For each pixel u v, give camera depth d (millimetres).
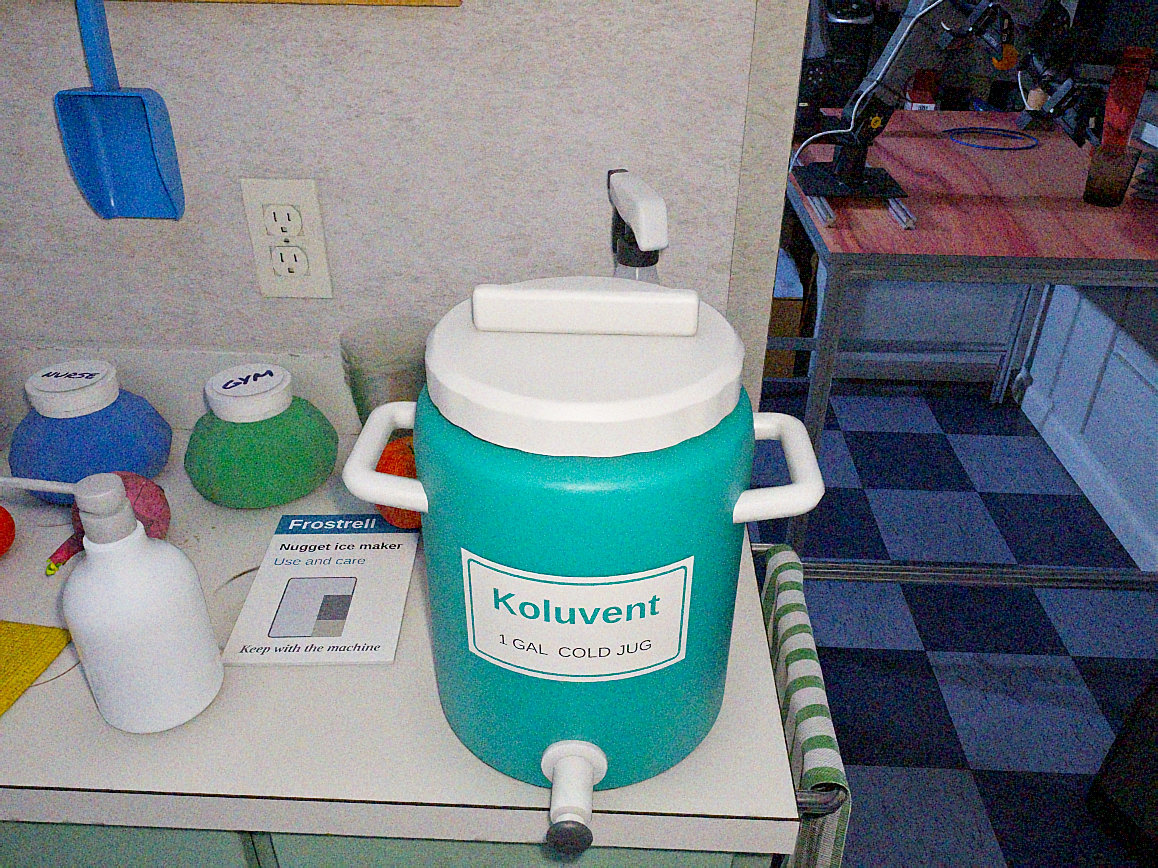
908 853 1529
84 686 638
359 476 512
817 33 2026
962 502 2406
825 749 708
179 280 870
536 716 528
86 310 890
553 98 770
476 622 510
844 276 1504
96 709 621
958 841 1550
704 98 765
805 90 2082
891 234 1552
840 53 2650
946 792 1634
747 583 741
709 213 816
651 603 486
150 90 722
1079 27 1747
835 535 2278
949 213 1656
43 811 579
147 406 852
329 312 881
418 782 573
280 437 802
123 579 553
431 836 577
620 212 727
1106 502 2337
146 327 897
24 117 795
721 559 511
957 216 1641
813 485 509
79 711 619
